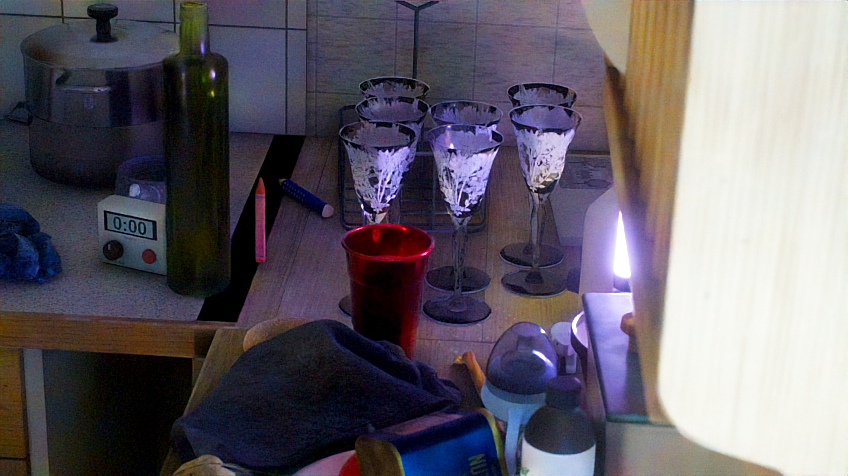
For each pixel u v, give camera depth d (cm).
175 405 245.4
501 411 143.7
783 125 60.2
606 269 168.2
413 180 213.1
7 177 210.4
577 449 118.2
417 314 163.7
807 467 65.6
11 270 180.3
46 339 174.6
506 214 205.2
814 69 59.4
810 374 64.0
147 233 182.5
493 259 192.0
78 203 203.2
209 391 159.9
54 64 201.2
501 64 224.7
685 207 61.6
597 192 210.0
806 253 62.1
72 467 197.1
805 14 58.6
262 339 165.0
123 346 174.4
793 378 64.1
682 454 124.2
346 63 225.8
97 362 206.9
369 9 222.7
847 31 58.8
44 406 183.2
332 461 142.0
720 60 59.4
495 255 193.1
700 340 63.7
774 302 62.9
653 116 82.0
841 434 64.9
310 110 228.6
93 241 192.5
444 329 174.4
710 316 63.3
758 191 61.2
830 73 59.4
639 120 87.2
